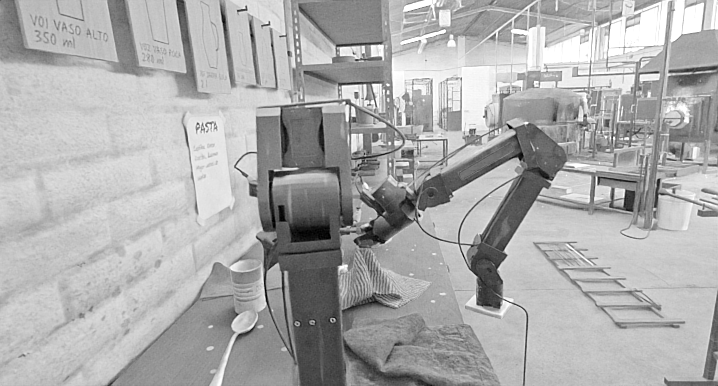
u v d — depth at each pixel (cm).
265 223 34.6
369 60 213.5
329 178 35.0
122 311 73.6
